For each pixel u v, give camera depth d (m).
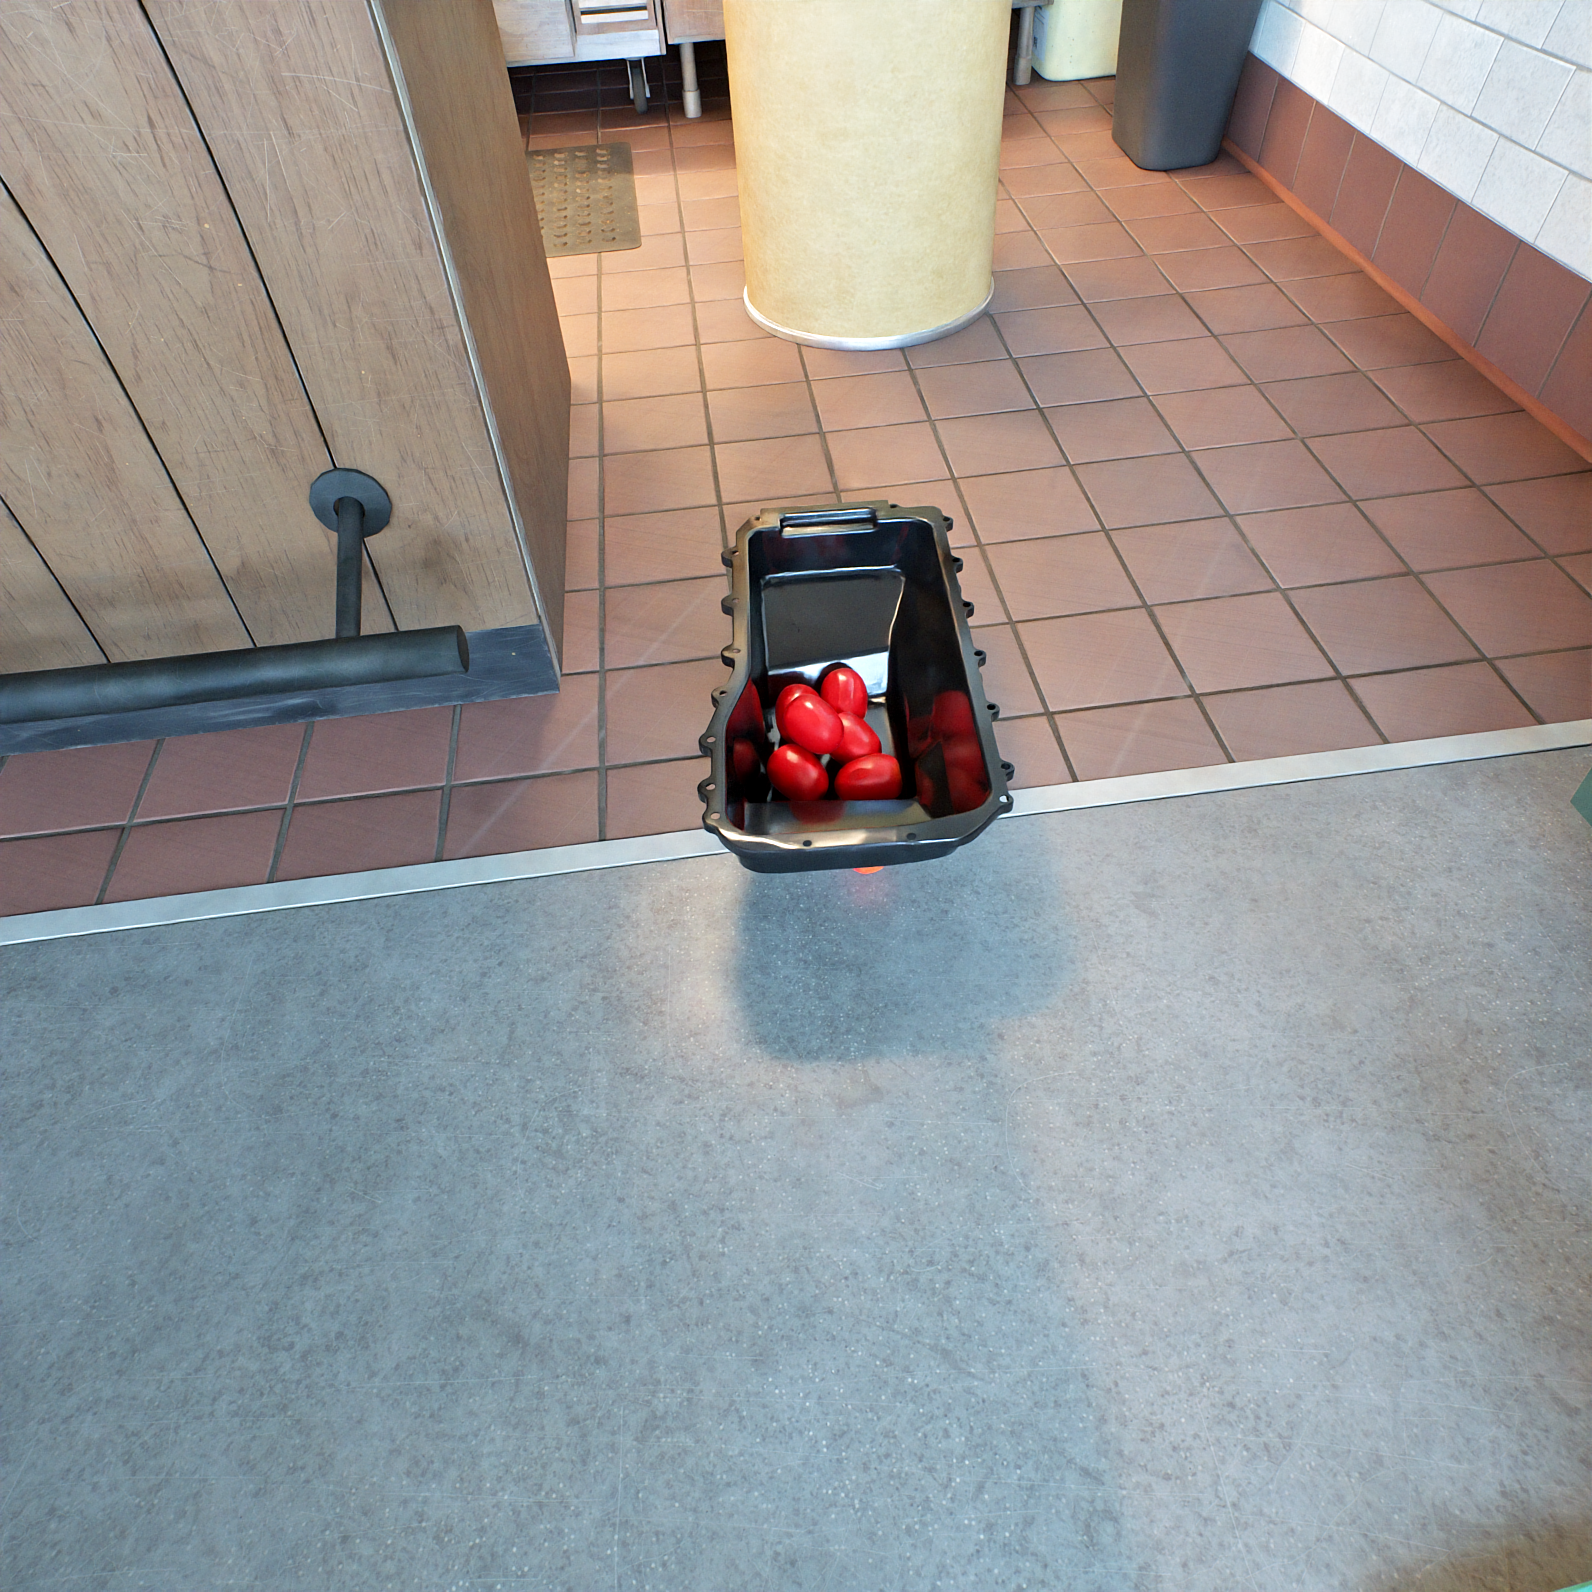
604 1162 0.890
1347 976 0.975
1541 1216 0.832
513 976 1.015
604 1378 0.783
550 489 1.395
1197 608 1.326
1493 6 1.636
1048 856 1.080
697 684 1.278
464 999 1.001
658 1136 0.903
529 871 1.097
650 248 2.138
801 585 1.273
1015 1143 0.885
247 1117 0.933
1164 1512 0.716
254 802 1.182
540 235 1.622
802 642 1.240
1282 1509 0.716
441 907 1.074
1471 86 1.667
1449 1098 0.895
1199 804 1.117
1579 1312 0.789
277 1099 0.943
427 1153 0.903
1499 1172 0.854
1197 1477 0.728
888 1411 0.761
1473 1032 0.933
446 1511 0.735
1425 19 1.757
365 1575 0.717
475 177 1.141
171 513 1.065
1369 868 1.053
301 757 1.228
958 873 1.071
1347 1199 0.844
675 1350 0.793
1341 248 1.974
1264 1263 0.815
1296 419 1.604
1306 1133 0.880
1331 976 0.975
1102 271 1.970
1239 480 1.506
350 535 1.052
